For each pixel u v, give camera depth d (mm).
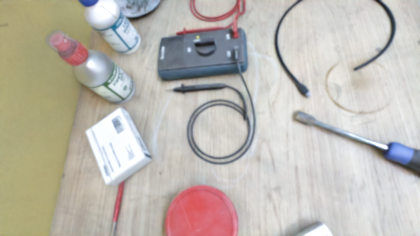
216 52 395
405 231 296
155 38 476
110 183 358
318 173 336
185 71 402
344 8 421
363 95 362
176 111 411
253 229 326
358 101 360
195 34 416
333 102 367
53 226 380
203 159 370
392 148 309
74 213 381
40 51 390
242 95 390
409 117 340
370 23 402
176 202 307
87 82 352
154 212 359
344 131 335
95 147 383
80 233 368
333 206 319
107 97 404
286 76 396
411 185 312
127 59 470
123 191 379
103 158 372
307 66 395
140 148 364
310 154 347
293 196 332
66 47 307
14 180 334
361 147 338
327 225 312
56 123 411
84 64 336
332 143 346
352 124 351
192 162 375
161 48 419
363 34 397
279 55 406
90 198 385
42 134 382
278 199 334
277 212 328
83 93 461
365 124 347
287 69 393
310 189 331
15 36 351
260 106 386
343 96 367
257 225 327
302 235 292
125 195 376
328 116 361
